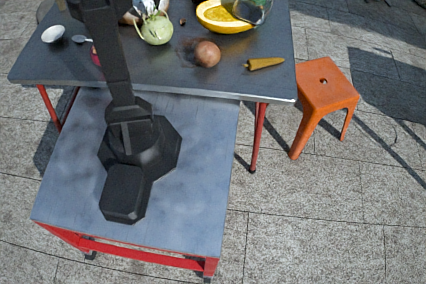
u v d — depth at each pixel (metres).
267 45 0.915
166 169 0.736
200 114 0.826
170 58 0.867
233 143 0.789
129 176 0.673
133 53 0.873
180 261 0.910
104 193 0.651
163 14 0.943
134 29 0.926
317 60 1.209
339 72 1.186
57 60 0.854
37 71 0.832
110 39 0.438
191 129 0.802
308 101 1.110
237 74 0.849
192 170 0.748
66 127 0.788
